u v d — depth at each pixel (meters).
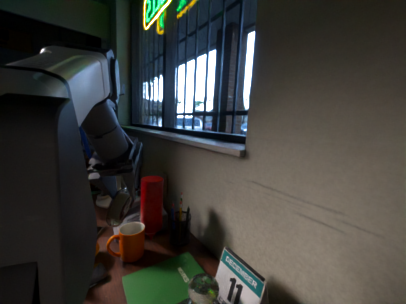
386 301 0.287
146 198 0.631
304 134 0.379
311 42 0.361
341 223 0.332
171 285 0.497
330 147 0.342
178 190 0.856
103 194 0.982
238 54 0.821
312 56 0.361
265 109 0.453
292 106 0.398
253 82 0.480
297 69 0.386
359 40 0.302
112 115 0.314
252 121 0.488
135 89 1.962
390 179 0.278
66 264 0.091
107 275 0.521
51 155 0.081
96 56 0.218
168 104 1.283
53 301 0.089
